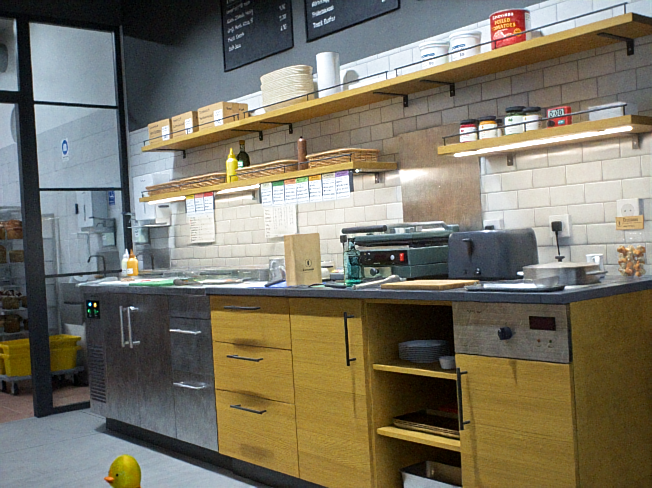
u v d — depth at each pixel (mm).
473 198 3360
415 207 3622
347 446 3023
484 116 3052
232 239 4835
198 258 5158
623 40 2772
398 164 3717
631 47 2782
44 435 4836
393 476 2990
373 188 3858
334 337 3049
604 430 2361
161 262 5517
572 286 2443
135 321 4343
